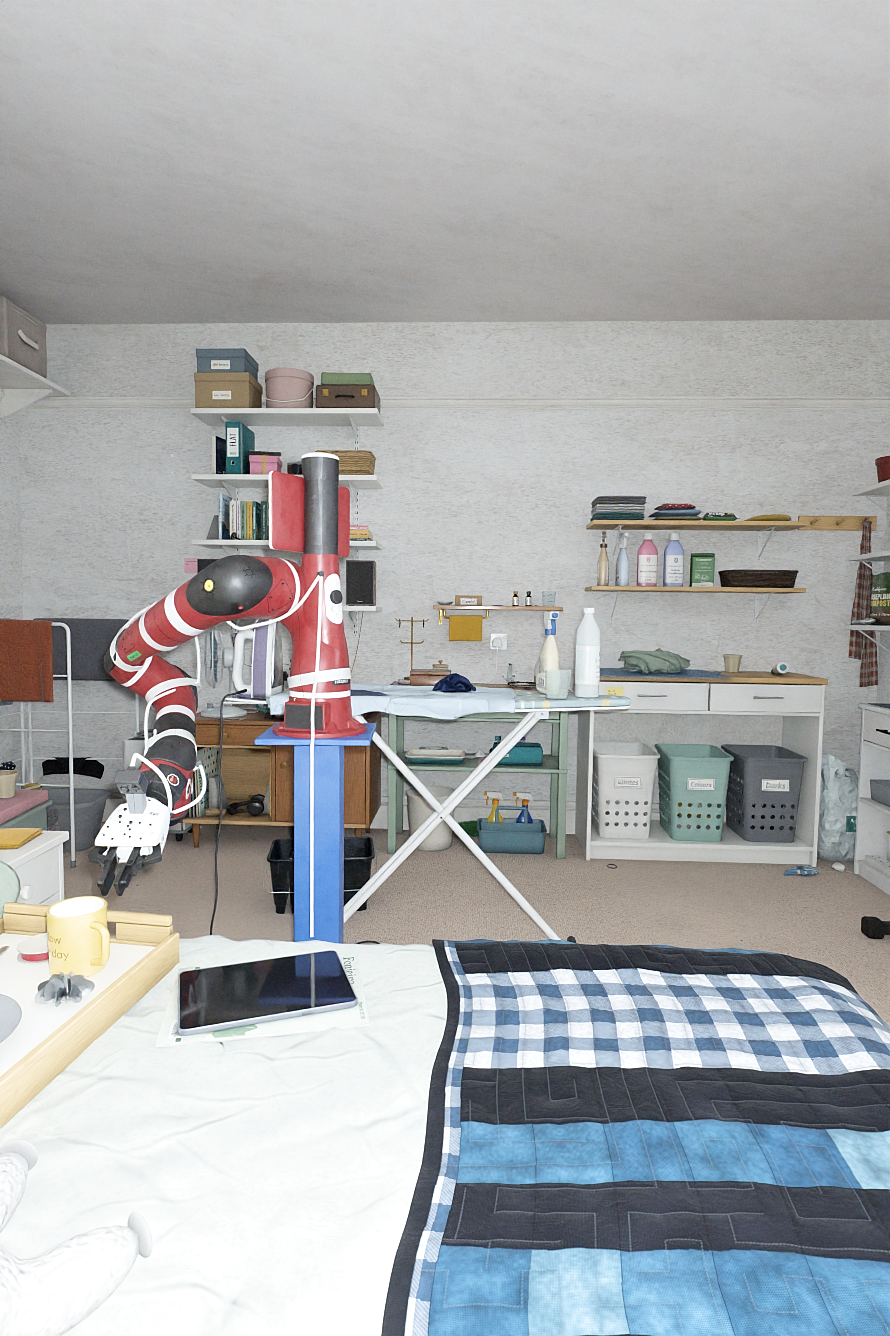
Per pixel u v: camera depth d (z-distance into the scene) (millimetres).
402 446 3759
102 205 2673
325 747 1624
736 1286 625
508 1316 595
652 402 3661
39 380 3545
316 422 3683
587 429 3710
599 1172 751
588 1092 874
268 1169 759
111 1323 601
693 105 2109
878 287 3255
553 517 3747
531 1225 682
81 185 2548
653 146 2296
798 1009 1059
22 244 2969
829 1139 802
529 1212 697
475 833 3756
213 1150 790
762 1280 629
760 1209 704
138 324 3781
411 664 3713
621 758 3421
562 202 2615
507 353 3703
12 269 3190
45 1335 561
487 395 3722
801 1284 627
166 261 3098
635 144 2287
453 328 3708
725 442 3682
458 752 3649
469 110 2142
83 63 1977
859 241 2859
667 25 1824
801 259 3009
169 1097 871
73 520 3866
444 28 1843
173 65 1980
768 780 3402
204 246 2966
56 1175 752
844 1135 807
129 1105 855
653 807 3809
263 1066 934
